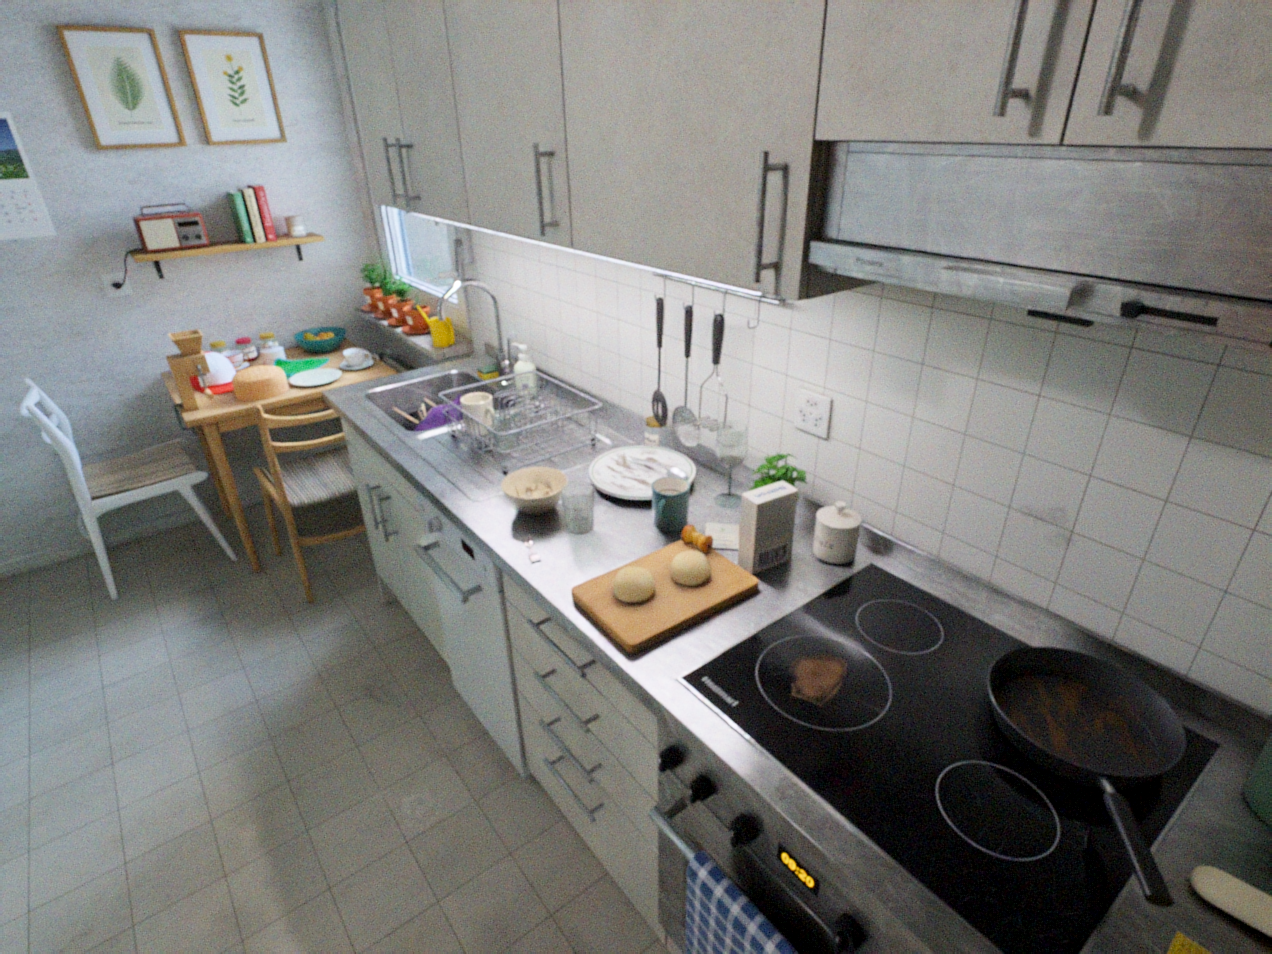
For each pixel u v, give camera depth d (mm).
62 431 2819
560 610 1269
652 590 1249
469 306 2666
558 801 1741
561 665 1452
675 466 1731
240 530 2850
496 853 1811
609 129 1190
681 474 1675
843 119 842
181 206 2879
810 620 1222
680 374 1761
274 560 3035
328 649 2520
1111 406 1004
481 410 1878
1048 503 1118
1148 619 1050
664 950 1594
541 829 1869
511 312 2387
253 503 3472
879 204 871
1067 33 641
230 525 3305
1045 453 1098
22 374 2760
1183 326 644
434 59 1603
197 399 2720
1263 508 899
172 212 2832
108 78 2591
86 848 1847
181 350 2524
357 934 1639
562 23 1204
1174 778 923
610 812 1481
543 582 1345
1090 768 882
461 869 1775
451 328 2649
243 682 2381
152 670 2442
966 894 793
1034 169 723
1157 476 984
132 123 2677
